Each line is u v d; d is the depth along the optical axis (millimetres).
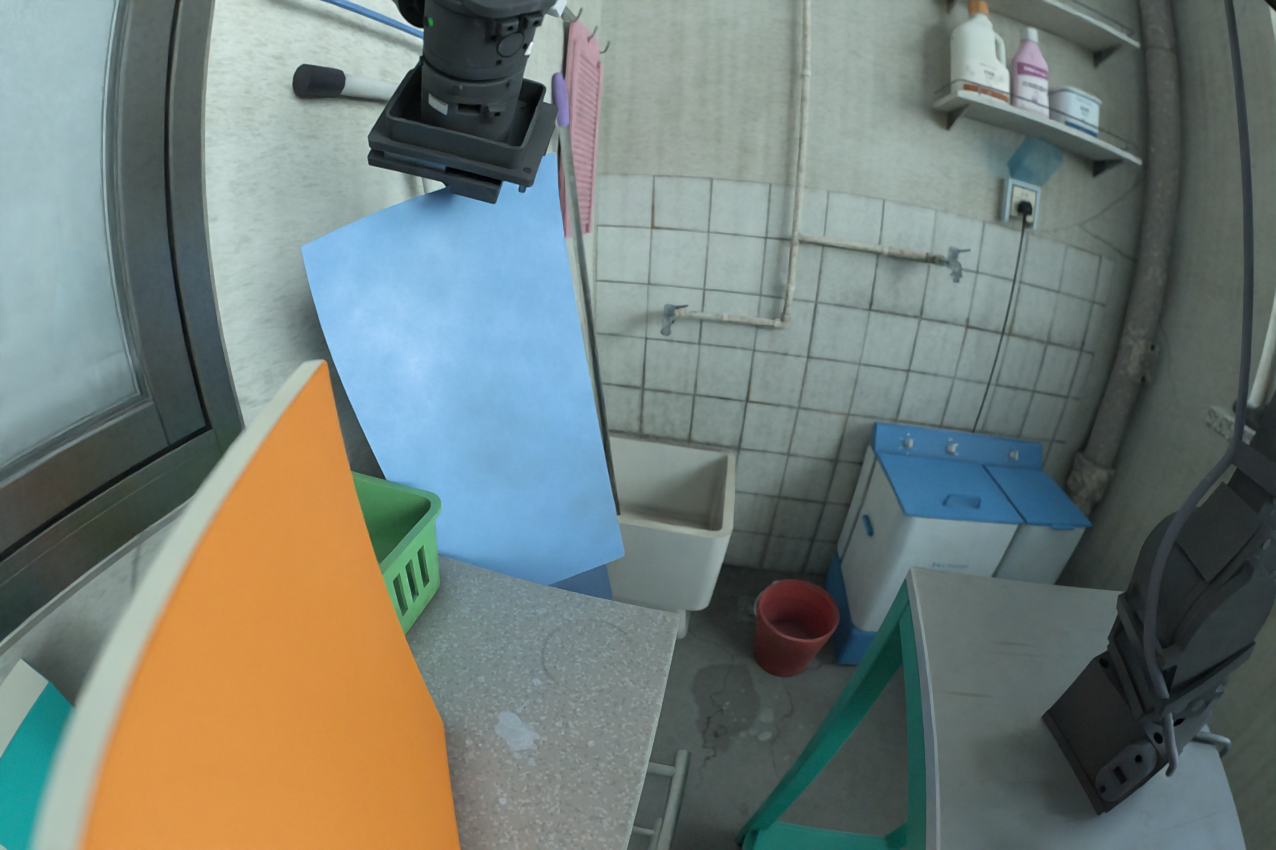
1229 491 96
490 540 446
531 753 240
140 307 210
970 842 131
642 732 260
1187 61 420
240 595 69
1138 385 809
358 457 471
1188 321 644
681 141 1078
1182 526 121
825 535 1379
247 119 259
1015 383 1053
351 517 163
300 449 119
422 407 365
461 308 353
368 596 165
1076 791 128
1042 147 808
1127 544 815
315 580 113
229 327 291
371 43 362
